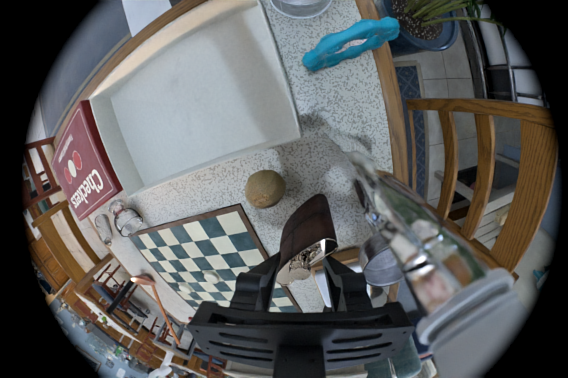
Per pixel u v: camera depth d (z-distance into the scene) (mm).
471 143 864
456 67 682
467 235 346
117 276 1898
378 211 62
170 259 340
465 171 919
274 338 84
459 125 830
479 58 541
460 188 741
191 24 143
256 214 277
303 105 207
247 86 196
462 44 606
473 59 630
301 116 213
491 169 255
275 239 296
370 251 186
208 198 270
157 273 384
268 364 95
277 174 241
